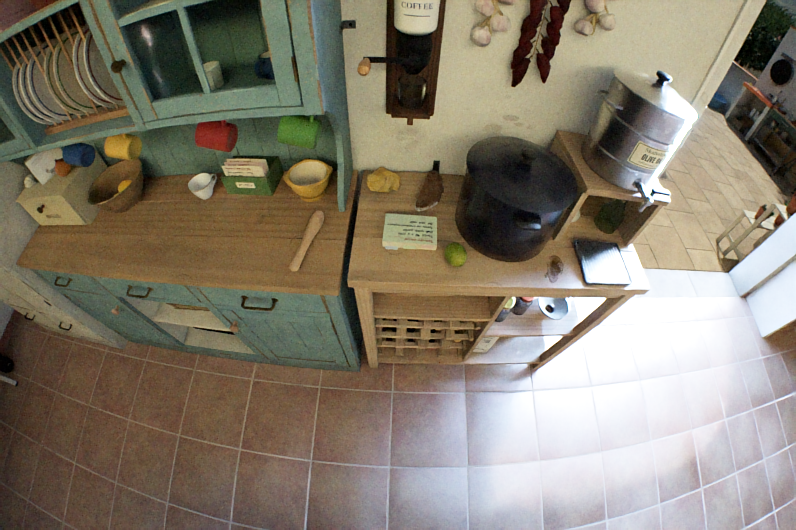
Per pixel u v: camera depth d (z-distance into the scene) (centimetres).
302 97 56.5
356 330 134.2
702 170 281.5
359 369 150.9
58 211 81.3
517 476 124.6
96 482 103.6
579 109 82.4
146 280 80.7
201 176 95.8
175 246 85.7
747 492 100.2
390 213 94.7
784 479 98.0
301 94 57.0
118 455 114.8
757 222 168.8
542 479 123.1
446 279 82.3
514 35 67.2
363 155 102.3
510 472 125.9
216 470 119.9
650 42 60.8
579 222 96.0
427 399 146.3
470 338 126.4
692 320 170.3
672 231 217.8
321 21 49.4
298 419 138.1
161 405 134.1
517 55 68.7
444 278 82.4
